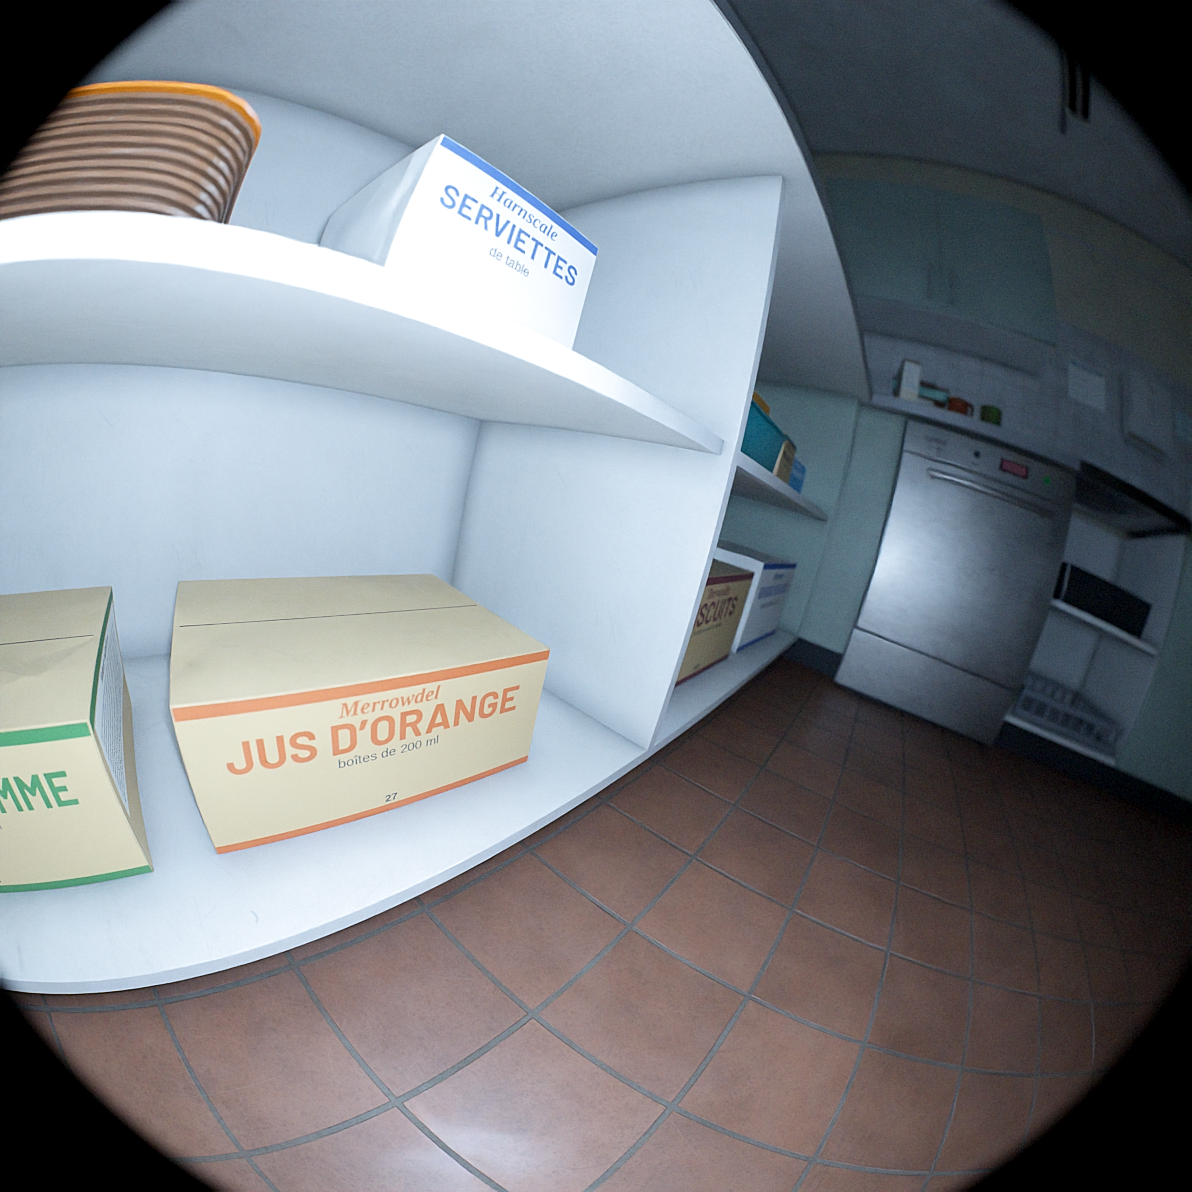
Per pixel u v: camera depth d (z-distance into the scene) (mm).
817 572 1223
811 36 600
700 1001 282
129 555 327
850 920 382
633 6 137
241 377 384
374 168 372
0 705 72
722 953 343
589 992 285
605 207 518
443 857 297
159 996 103
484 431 691
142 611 355
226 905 171
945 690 1011
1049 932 246
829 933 364
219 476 405
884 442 1112
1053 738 774
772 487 651
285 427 456
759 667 924
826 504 1193
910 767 786
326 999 201
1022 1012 141
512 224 225
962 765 807
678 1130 141
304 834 264
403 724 316
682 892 430
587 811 550
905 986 262
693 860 486
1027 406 1106
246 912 175
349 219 214
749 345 420
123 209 53
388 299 152
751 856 502
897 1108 104
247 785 221
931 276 1063
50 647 140
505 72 246
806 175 337
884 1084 141
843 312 658
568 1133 137
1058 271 806
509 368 252
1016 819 563
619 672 549
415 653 342
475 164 182
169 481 351
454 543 743
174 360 263
